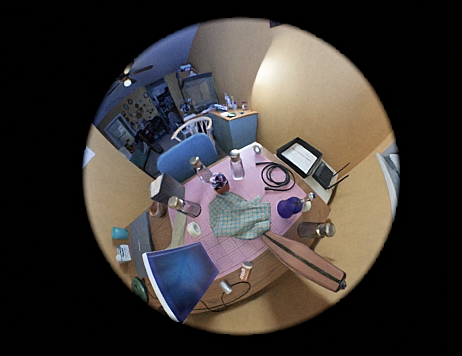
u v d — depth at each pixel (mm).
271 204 304
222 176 312
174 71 1294
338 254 94
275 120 699
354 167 280
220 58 506
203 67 833
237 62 458
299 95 371
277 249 104
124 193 353
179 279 70
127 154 898
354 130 200
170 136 2588
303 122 486
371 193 96
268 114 718
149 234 223
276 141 857
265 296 118
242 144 1045
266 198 319
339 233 149
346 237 111
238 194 338
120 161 374
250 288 141
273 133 825
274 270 172
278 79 387
